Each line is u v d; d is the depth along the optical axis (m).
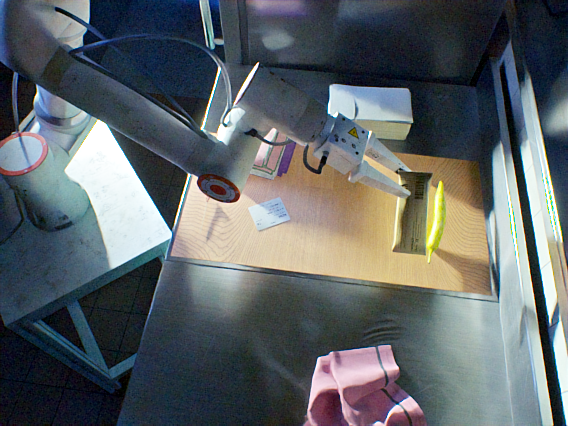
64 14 0.711
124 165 1.265
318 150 0.823
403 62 1.232
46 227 1.144
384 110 1.121
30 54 0.690
